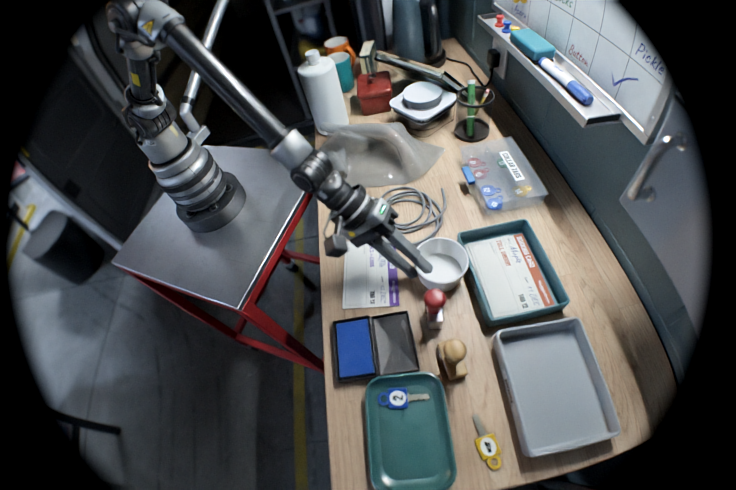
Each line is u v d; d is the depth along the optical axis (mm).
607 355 401
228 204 726
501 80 774
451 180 642
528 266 492
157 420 1314
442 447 379
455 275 513
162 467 1187
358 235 466
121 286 1832
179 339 1542
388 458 384
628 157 413
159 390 1398
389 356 462
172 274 693
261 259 668
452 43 996
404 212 617
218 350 1469
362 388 445
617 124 420
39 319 1819
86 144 1657
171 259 721
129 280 1847
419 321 486
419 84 729
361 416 424
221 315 1580
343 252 395
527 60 498
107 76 1858
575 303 453
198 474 1155
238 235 722
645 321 412
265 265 671
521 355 423
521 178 564
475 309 480
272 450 1175
